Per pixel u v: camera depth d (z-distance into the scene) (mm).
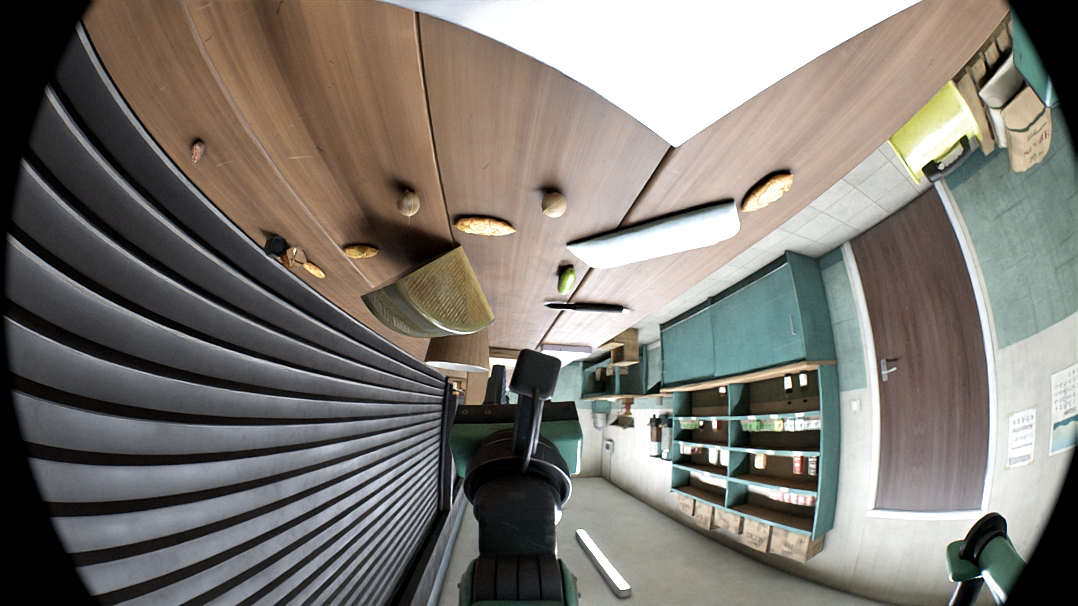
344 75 129
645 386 4995
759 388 2558
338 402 785
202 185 185
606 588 1878
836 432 1529
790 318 1830
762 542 1697
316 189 228
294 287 565
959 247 710
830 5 58
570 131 183
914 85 69
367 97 148
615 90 139
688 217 248
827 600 877
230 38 72
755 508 2100
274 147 170
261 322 445
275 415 483
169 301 217
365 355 1007
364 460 957
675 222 256
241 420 365
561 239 314
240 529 282
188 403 242
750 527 1897
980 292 553
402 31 110
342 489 754
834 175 171
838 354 1713
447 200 256
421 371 1841
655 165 205
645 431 4824
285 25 84
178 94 83
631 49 115
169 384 207
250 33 77
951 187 702
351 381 867
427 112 166
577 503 4455
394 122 170
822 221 1543
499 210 270
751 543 1807
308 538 494
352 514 790
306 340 623
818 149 154
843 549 1087
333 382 769
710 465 3040
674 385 3454
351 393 891
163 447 168
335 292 506
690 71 120
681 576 1923
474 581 81
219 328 332
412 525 1486
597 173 219
